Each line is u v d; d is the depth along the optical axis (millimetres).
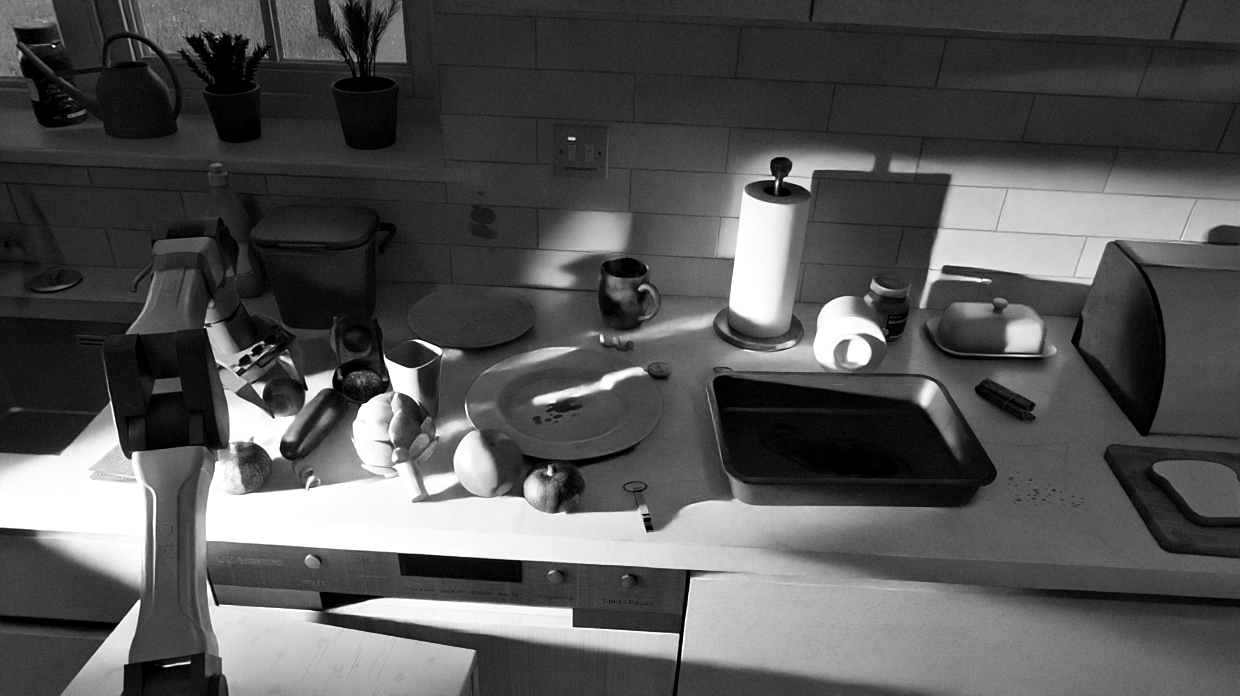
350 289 1337
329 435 1150
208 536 1031
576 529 1017
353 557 1064
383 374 1183
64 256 1530
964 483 1026
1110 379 1300
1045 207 1405
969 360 1371
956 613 1072
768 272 1322
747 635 1109
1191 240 1424
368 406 1049
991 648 1103
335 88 1426
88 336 1468
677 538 1010
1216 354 1183
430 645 974
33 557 1092
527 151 1393
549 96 1345
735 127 1359
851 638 1104
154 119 1476
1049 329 1466
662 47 1299
